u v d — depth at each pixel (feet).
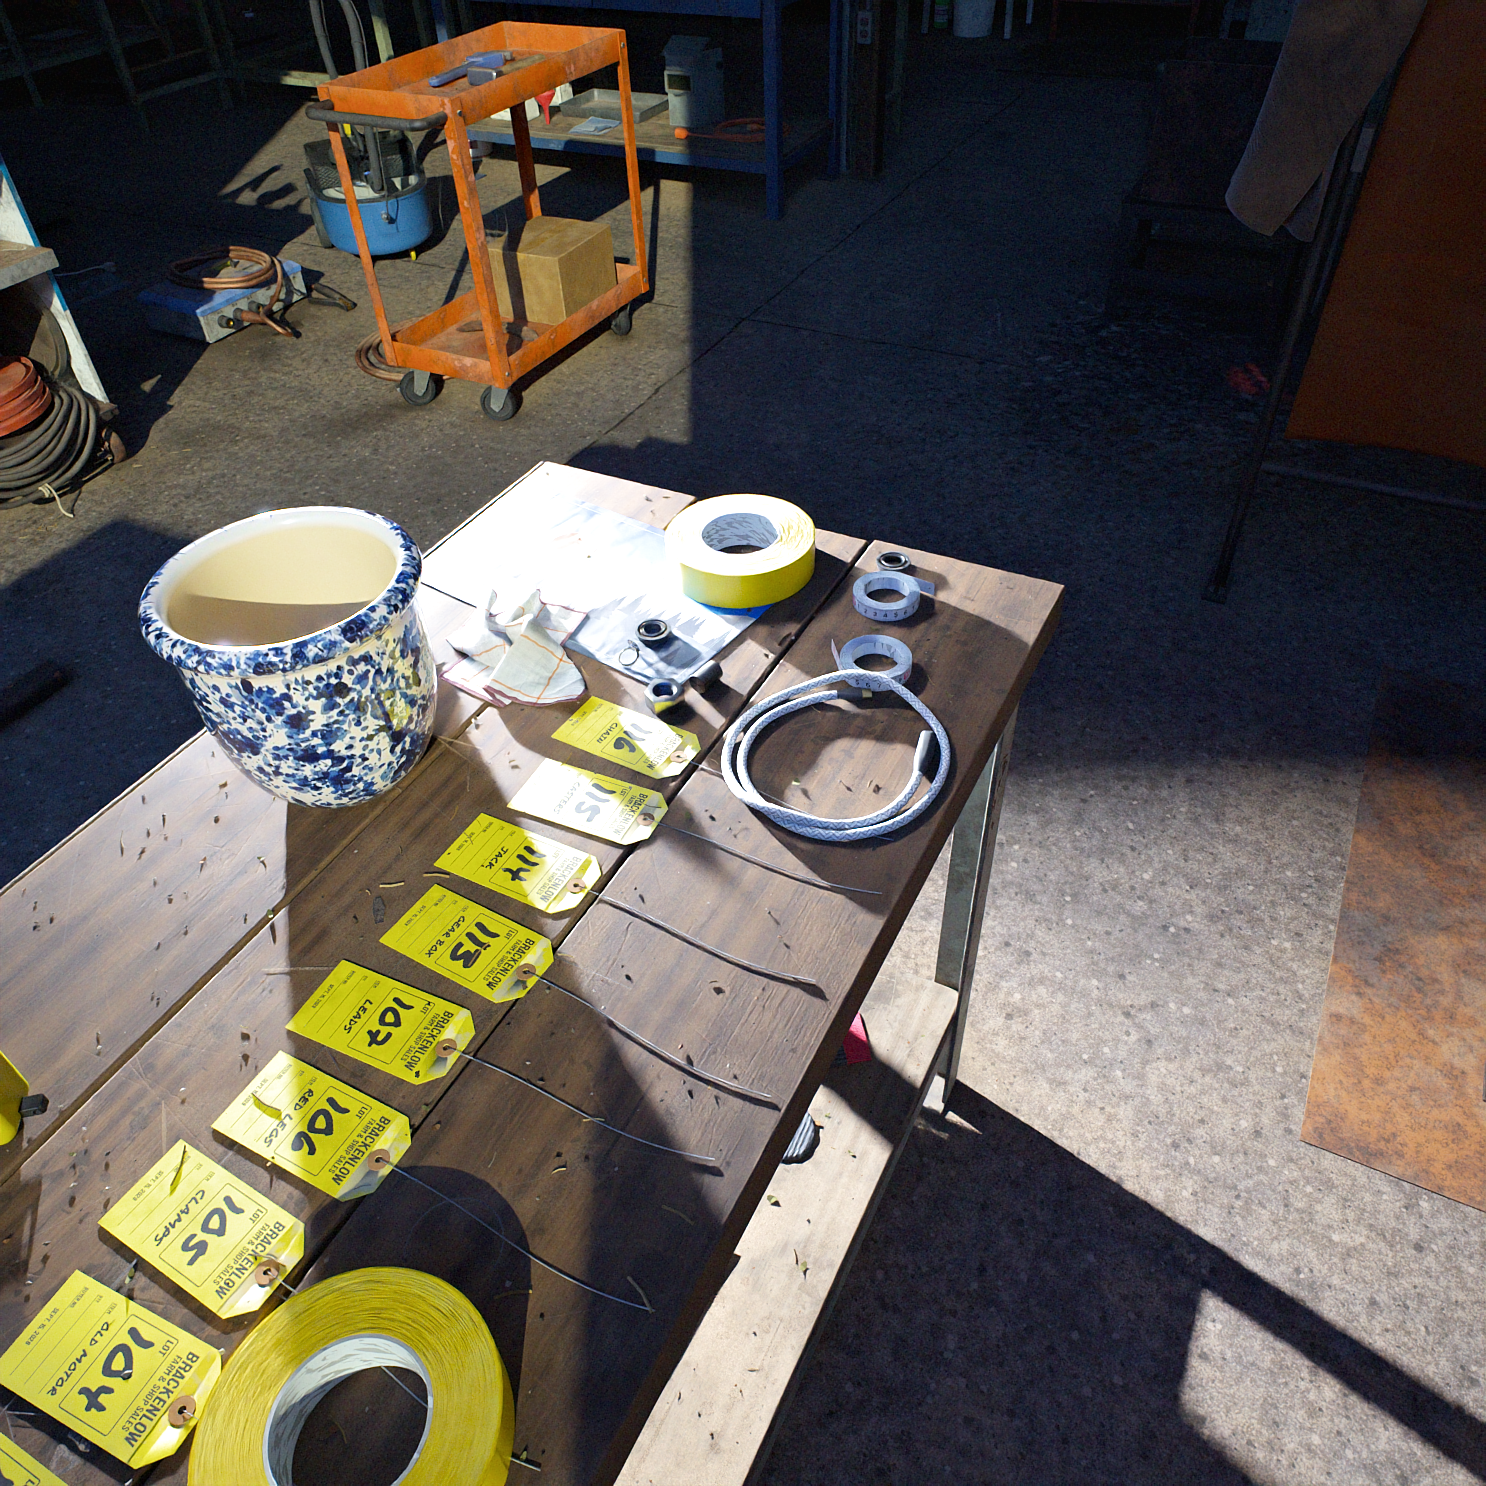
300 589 3.028
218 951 2.664
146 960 2.653
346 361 11.742
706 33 22.715
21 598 8.739
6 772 7.272
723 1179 2.206
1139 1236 4.821
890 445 9.976
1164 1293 4.647
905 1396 4.404
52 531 9.459
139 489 9.926
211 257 12.808
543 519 4.024
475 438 10.379
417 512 9.452
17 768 7.296
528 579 3.749
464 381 11.277
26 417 9.539
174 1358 1.999
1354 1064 5.364
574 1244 2.124
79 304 13.171
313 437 10.520
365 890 2.788
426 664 2.861
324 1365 1.904
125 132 18.842
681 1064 2.397
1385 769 6.791
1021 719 7.263
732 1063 2.393
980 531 8.901
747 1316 3.959
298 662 2.492
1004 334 11.593
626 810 2.948
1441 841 6.359
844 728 3.156
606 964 2.595
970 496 9.293
